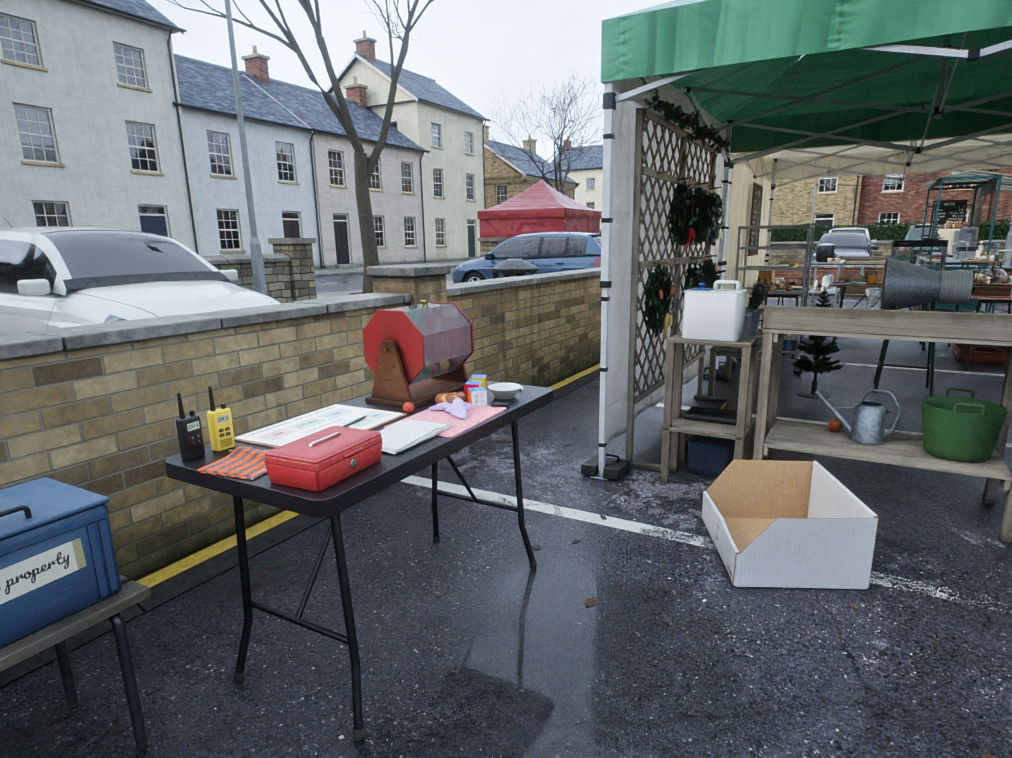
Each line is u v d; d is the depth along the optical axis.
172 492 2.556
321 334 3.177
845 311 2.790
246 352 2.796
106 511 1.509
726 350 5.052
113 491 2.348
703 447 3.446
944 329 2.628
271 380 2.933
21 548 1.363
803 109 5.135
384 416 2.036
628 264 3.599
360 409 2.124
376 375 2.206
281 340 2.960
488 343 4.628
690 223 3.918
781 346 3.393
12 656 1.334
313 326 3.124
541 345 5.412
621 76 2.948
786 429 3.330
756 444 3.114
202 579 2.455
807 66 4.636
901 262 5.094
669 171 3.408
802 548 2.317
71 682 1.773
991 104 4.620
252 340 2.817
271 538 2.765
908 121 4.883
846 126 5.055
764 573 2.355
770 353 2.987
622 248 3.489
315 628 1.714
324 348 3.205
